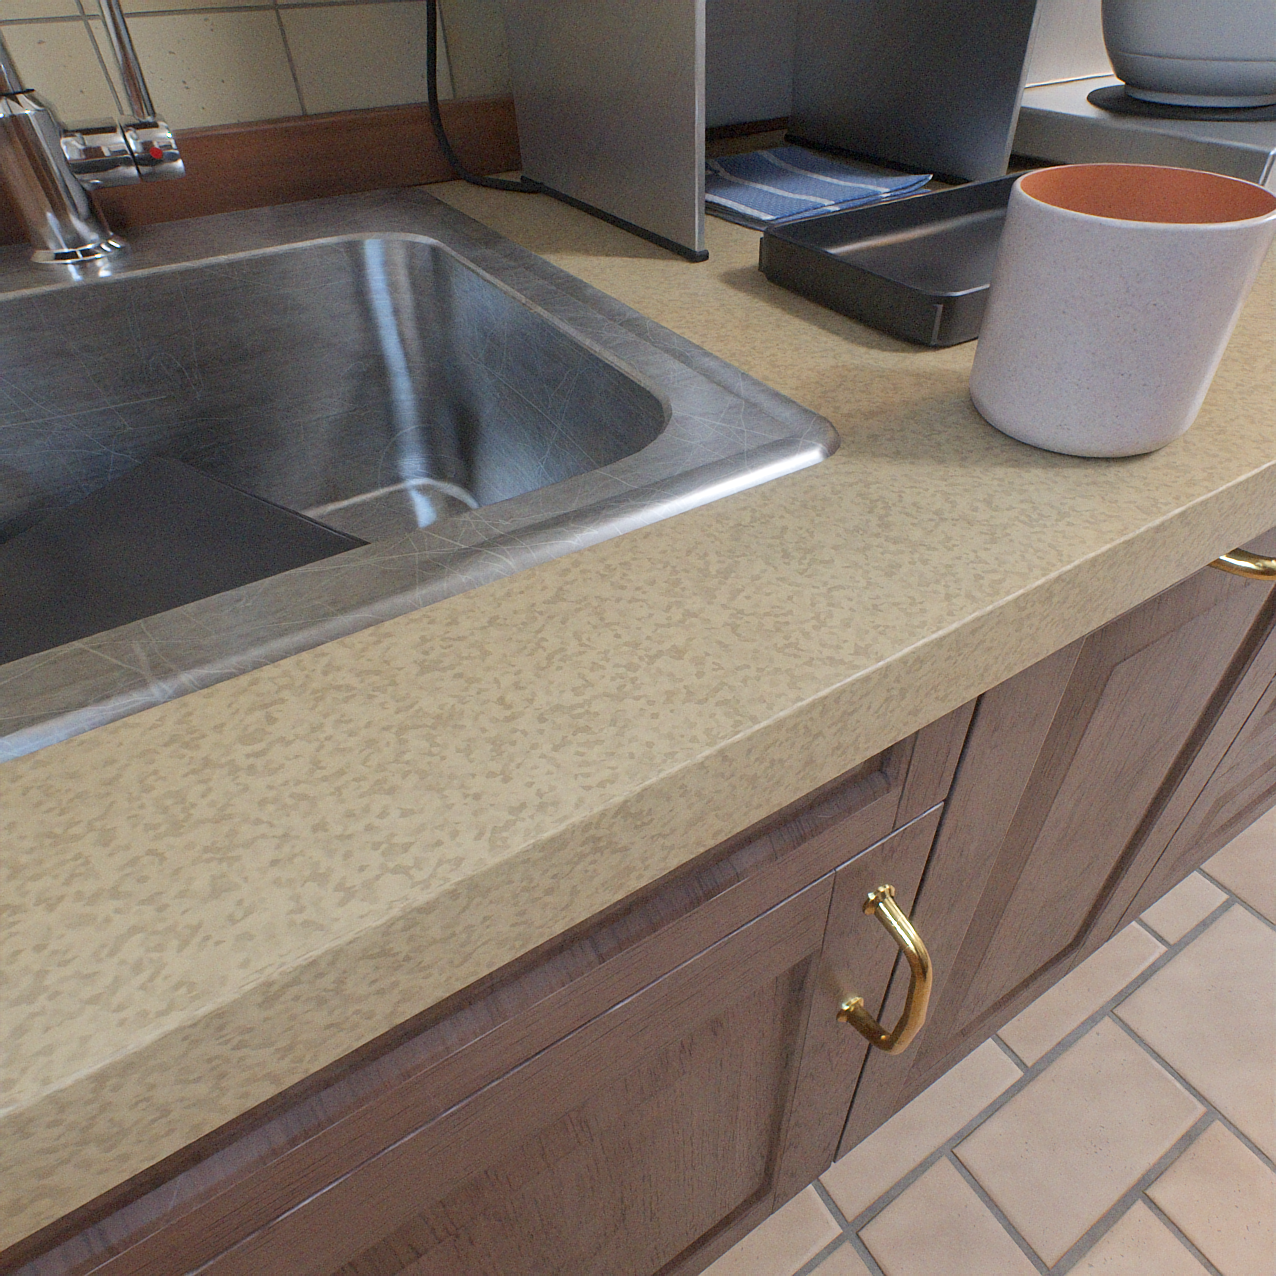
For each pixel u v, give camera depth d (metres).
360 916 0.165
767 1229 0.869
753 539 0.262
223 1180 0.255
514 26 0.539
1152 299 0.253
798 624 0.230
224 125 0.542
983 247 0.471
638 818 0.194
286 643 0.223
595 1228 0.488
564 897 0.196
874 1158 0.918
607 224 0.530
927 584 0.243
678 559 0.254
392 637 0.229
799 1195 0.892
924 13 0.562
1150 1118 0.945
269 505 0.482
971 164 0.575
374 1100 0.276
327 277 0.519
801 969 0.448
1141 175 0.297
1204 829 0.899
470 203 0.575
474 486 0.588
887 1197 0.892
